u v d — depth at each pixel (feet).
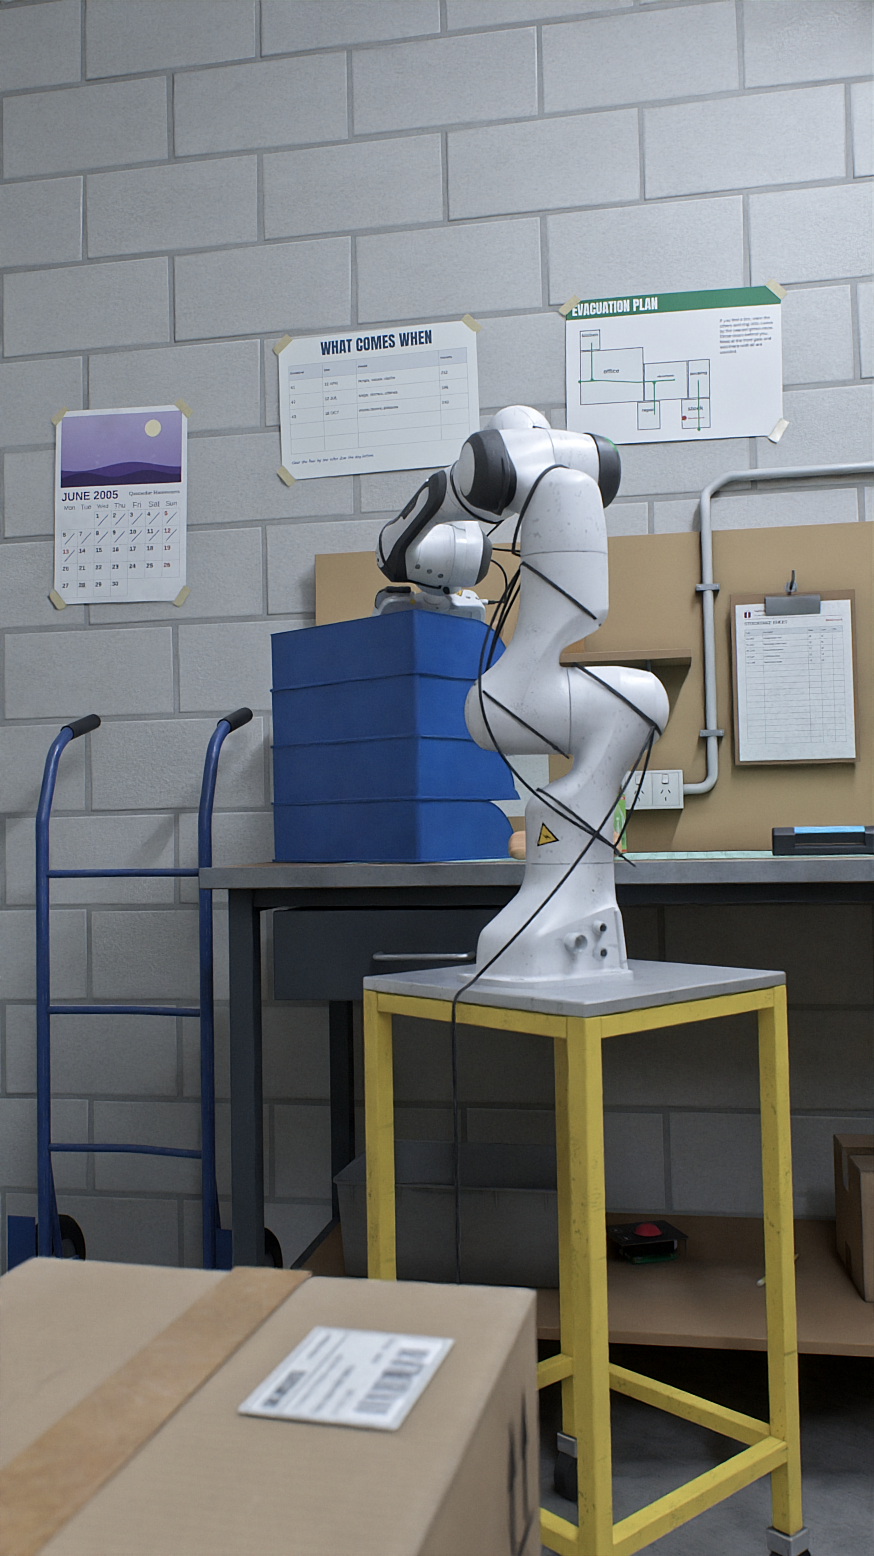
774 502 8.237
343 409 8.778
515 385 8.581
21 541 9.206
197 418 8.988
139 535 9.020
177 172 9.093
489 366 8.620
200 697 8.904
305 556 8.801
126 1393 1.990
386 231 8.794
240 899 6.519
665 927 8.258
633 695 5.203
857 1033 8.013
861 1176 6.483
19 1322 2.300
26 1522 1.620
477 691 5.266
